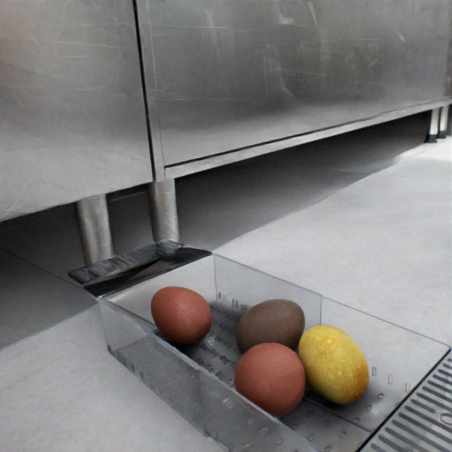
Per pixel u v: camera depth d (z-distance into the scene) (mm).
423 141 1686
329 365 347
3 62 403
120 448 343
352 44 930
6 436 361
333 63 883
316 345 359
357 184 1113
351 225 816
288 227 824
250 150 719
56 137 455
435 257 658
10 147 422
